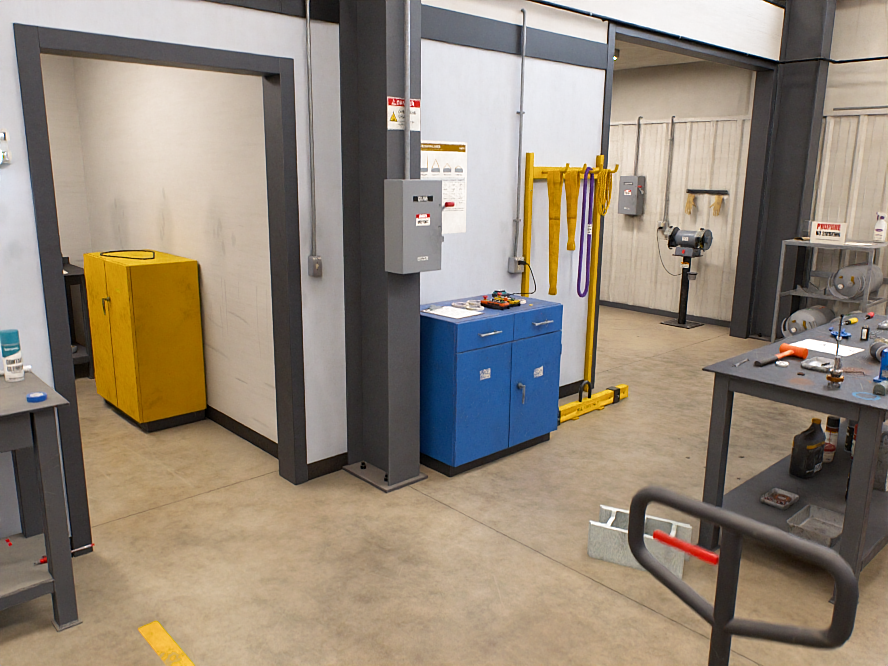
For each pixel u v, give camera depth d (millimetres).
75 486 3176
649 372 6325
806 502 3418
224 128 4258
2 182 2805
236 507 3723
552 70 4868
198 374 4901
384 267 3872
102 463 4249
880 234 6732
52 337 3008
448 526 3554
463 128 4405
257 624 2774
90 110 5931
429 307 4301
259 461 4307
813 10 6908
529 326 4291
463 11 4247
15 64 2768
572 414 5085
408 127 3570
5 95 2763
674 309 8682
